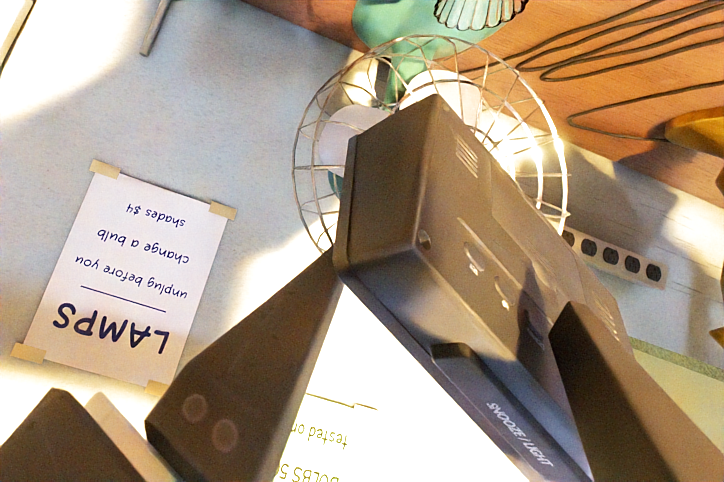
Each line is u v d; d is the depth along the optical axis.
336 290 0.087
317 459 0.450
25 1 0.443
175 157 0.471
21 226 0.428
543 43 0.377
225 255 0.466
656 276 0.538
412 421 0.483
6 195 0.429
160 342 0.435
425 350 0.086
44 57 0.457
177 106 0.480
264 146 0.494
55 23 0.465
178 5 0.498
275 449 0.055
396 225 0.082
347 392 0.472
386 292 0.083
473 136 0.127
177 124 0.477
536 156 0.272
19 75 0.449
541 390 0.077
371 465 0.466
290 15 0.499
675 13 0.291
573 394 0.073
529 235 0.114
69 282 0.426
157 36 0.487
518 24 0.367
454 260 0.081
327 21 0.482
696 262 0.603
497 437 0.089
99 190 0.445
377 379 0.481
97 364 0.420
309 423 0.454
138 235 0.446
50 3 0.467
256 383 0.059
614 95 0.425
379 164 0.115
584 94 0.443
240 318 0.460
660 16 0.300
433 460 0.481
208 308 0.454
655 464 0.050
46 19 0.464
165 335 0.437
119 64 0.473
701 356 0.581
